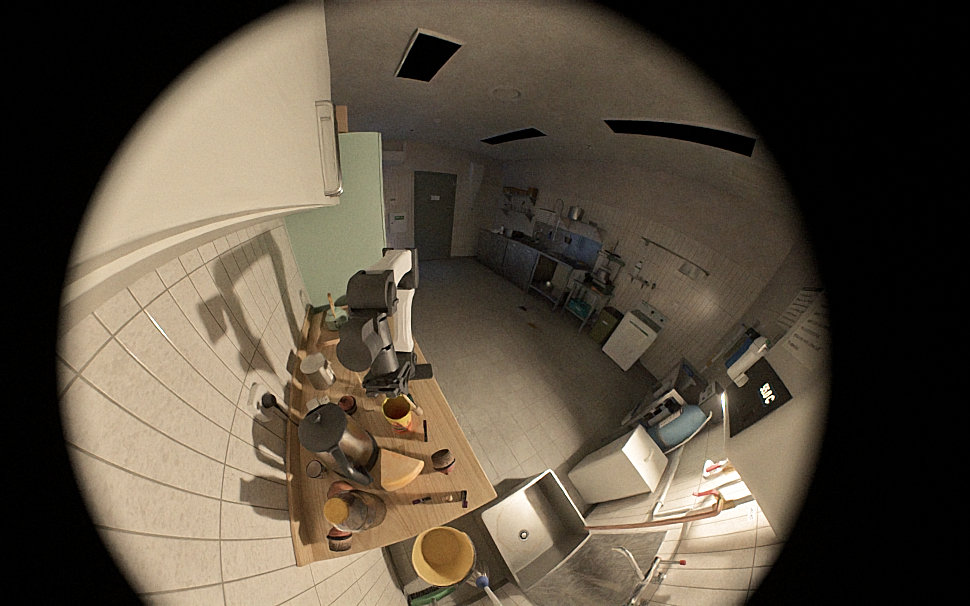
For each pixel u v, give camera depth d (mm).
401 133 1835
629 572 271
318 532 319
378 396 641
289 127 70
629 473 691
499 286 3457
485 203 3706
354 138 502
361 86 649
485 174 3161
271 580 141
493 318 2616
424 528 369
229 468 199
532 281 3192
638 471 638
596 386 1823
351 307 288
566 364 2051
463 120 1395
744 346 402
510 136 1644
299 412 553
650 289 1699
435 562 780
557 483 910
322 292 988
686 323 1341
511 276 3509
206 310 221
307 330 840
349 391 644
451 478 467
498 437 1417
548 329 2544
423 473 473
